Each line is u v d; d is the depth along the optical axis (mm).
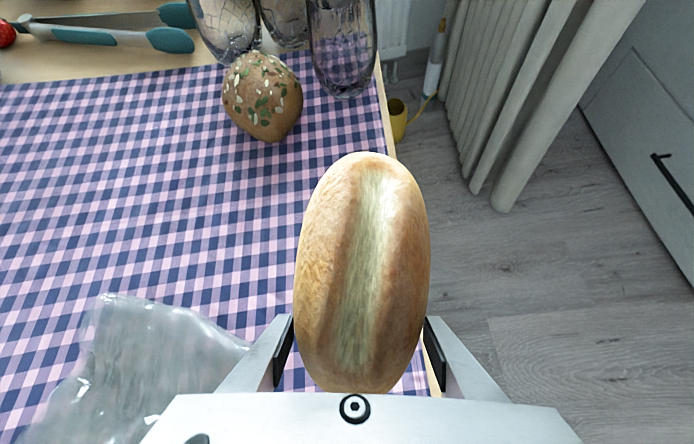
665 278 961
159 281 288
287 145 342
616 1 556
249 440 65
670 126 933
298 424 68
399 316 123
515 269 1007
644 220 1037
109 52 438
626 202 1067
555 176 1133
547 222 1063
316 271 127
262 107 313
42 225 326
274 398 75
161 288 284
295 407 72
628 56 1031
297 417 70
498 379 883
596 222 1048
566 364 887
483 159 968
